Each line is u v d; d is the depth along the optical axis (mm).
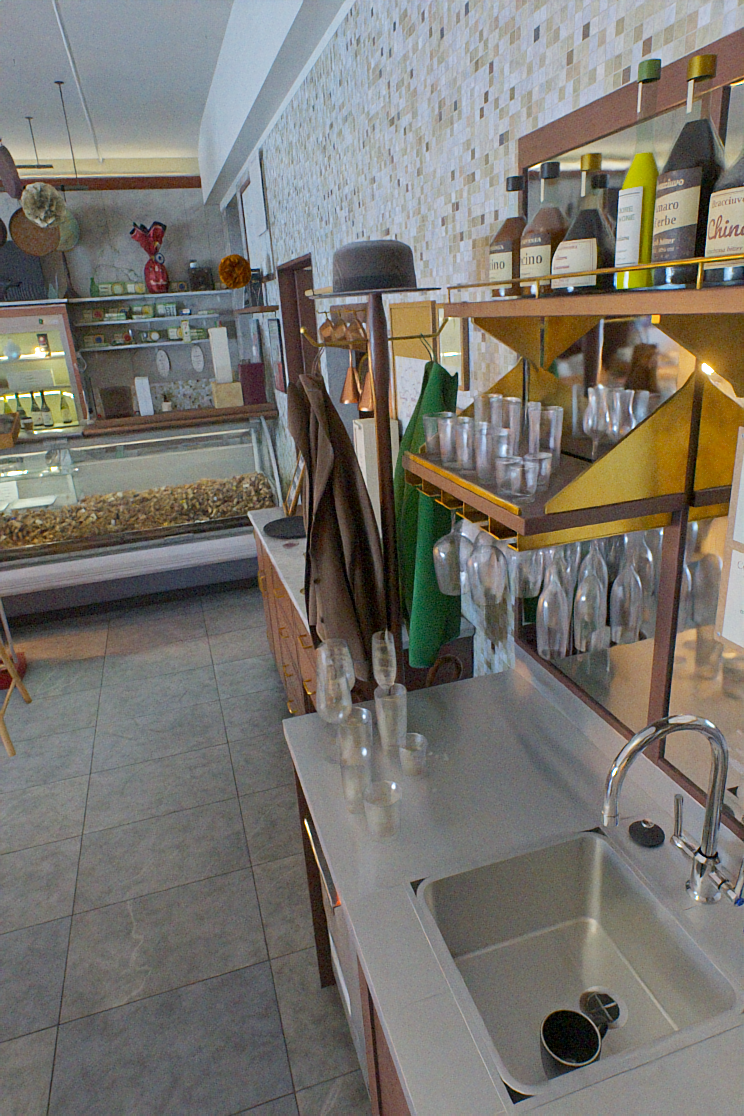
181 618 4541
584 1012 1154
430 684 1984
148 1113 1717
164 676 3817
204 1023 1926
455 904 1227
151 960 2127
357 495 1699
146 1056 1850
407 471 1557
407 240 2141
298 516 3299
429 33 1772
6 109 4886
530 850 1246
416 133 1948
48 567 4380
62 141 5618
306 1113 1694
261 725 3300
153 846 2587
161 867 2486
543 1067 1043
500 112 1509
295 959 2097
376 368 1620
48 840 2654
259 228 4425
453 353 1910
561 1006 1168
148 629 4412
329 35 2542
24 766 3114
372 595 1807
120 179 6045
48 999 2025
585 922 1321
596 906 1309
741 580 1037
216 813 2736
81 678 3857
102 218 6129
